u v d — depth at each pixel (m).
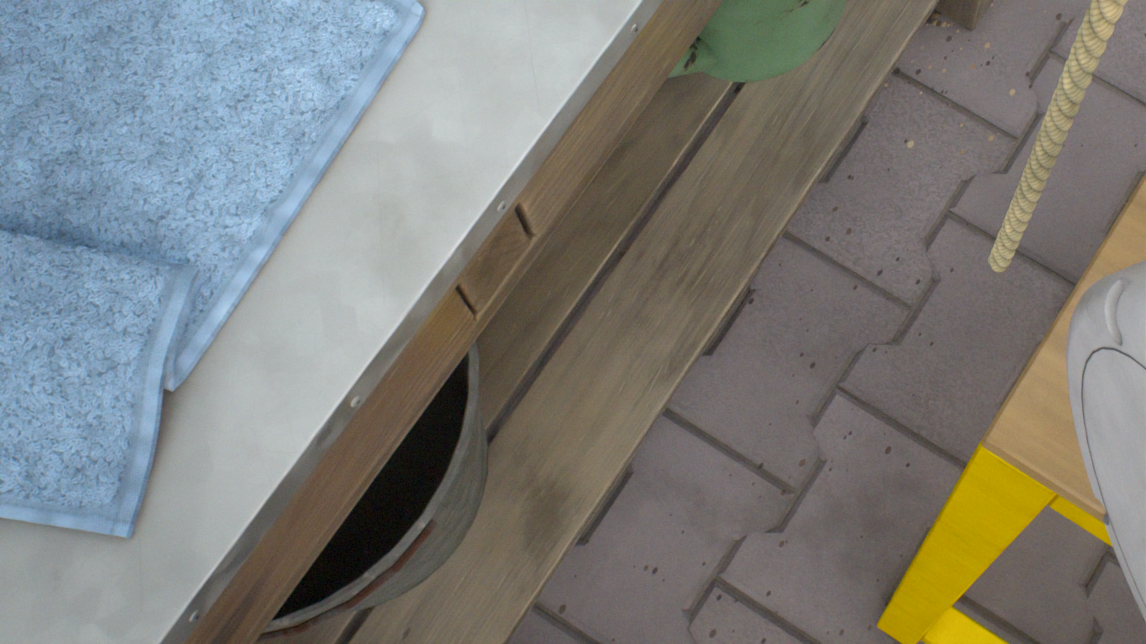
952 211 1.515
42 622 0.512
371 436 0.656
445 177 0.571
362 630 1.144
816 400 1.442
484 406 1.205
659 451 1.419
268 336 0.548
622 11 0.598
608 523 1.395
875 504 1.409
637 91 0.730
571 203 0.736
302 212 0.565
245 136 0.570
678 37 0.742
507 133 0.578
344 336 0.549
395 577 1.019
